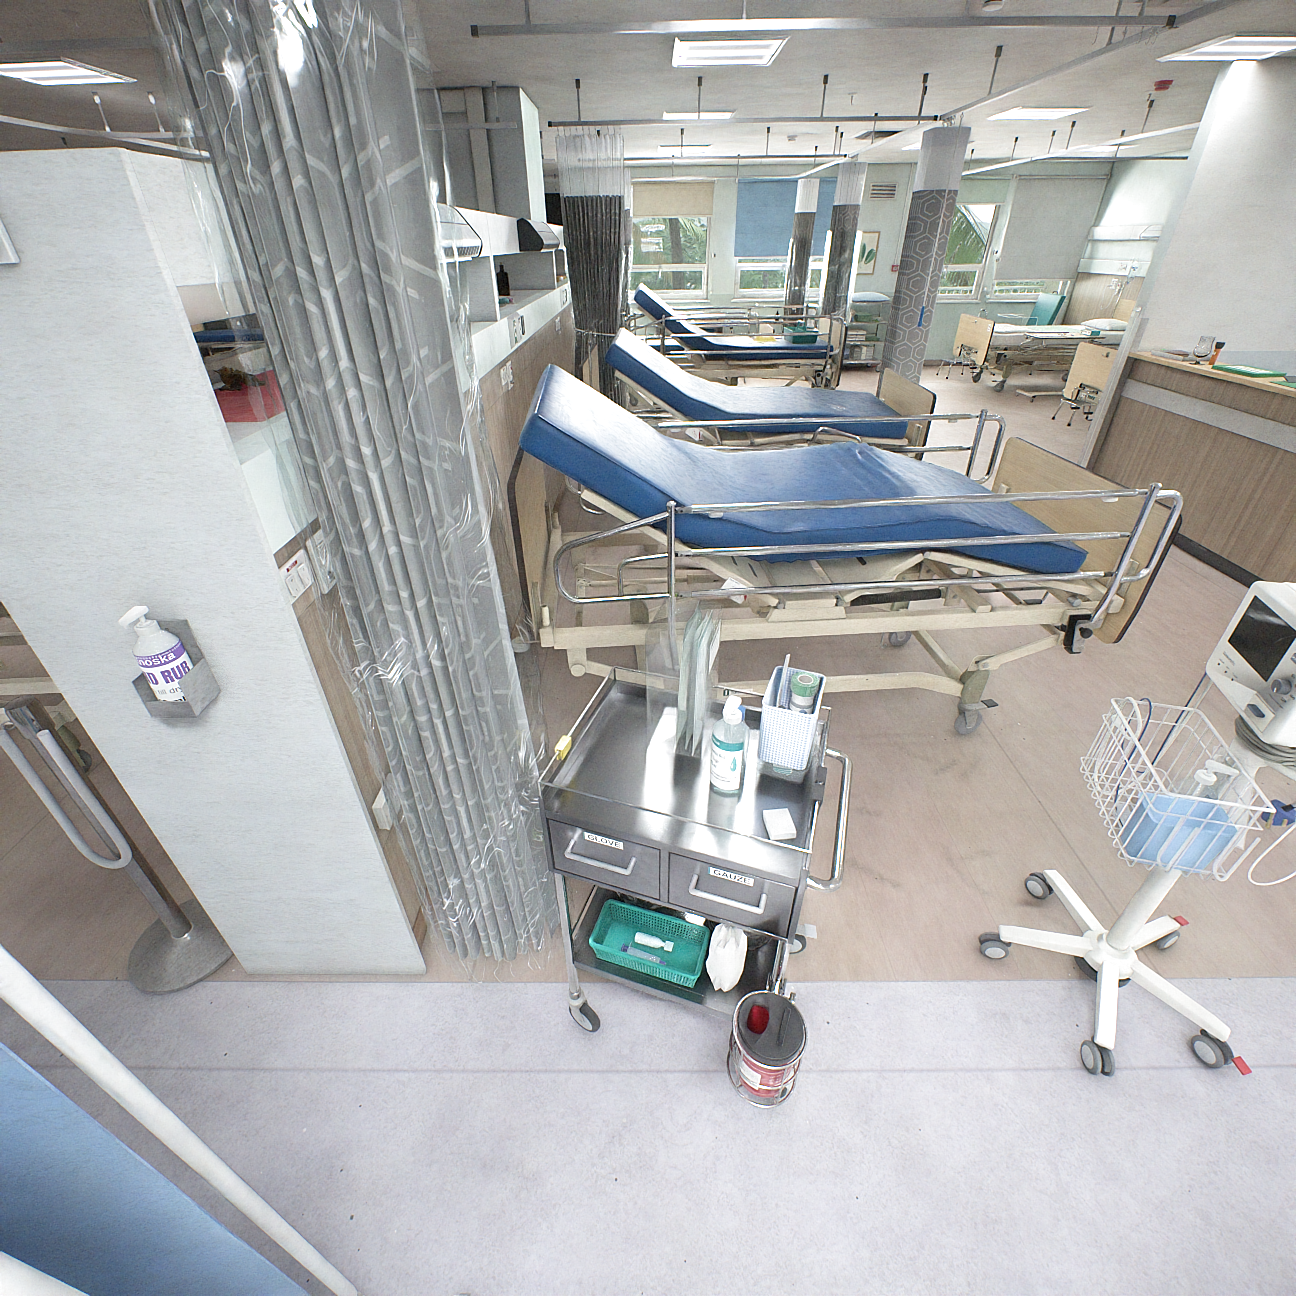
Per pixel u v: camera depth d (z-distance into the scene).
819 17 2.935
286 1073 1.593
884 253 9.309
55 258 0.831
